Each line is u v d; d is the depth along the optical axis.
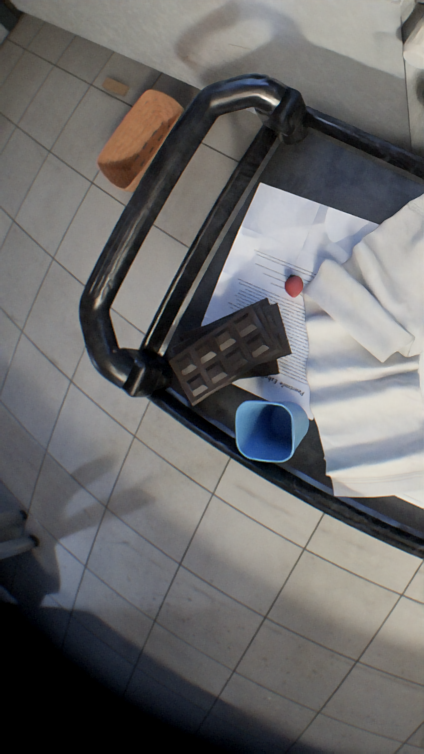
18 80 1.644
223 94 0.557
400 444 0.555
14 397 1.276
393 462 0.536
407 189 0.652
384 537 0.503
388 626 1.107
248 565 1.158
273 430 0.562
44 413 1.267
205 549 1.168
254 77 0.569
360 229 0.637
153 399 0.547
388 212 0.643
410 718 0.989
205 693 0.987
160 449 1.255
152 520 1.186
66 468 1.217
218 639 1.069
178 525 1.187
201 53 1.125
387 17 0.673
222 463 1.250
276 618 1.106
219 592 1.125
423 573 1.160
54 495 1.184
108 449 1.246
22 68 1.661
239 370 0.546
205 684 1.002
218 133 1.533
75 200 1.478
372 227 0.637
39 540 1.123
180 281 0.592
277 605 1.121
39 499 1.173
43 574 1.080
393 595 1.139
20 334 1.342
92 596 1.077
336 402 0.559
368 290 0.599
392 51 0.752
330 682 1.035
